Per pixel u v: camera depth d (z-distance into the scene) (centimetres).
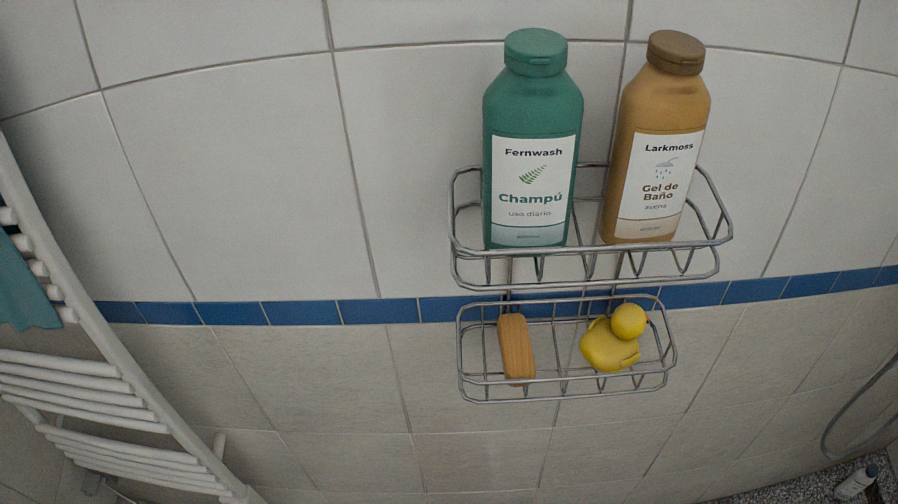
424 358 79.7
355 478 114.7
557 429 98.2
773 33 44.2
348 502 127.4
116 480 124.7
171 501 141.9
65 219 58.5
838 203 59.7
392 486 118.1
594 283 49.7
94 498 131.1
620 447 106.3
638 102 41.1
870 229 63.2
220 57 45.6
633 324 63.1
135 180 55.2
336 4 43.0
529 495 124.8
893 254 67.4
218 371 82.8
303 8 43.0
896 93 47.2
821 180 57.0
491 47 46.4
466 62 47.4
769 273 68.8
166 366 82.4
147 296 69.3
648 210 48.3
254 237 61.8
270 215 59.5
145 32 42.7
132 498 146.0
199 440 87.2
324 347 77.6
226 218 59.6
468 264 65.7
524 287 49.8
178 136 51.4
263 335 75.5
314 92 49.1
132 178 54.7
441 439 99.7
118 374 66.5
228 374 83.4
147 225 59.9
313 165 55.0
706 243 46.4
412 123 51.8
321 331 74.9
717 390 91.6
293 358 79.7
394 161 54.9
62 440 90.8
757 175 56.6
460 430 97.0
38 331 77.2
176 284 67.5
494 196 47.1
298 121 51.2
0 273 49.5
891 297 75.7
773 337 80.5
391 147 53.7
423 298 70.1
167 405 77.6
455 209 56.8
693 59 37.6
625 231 50.2
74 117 48.1
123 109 48.4
